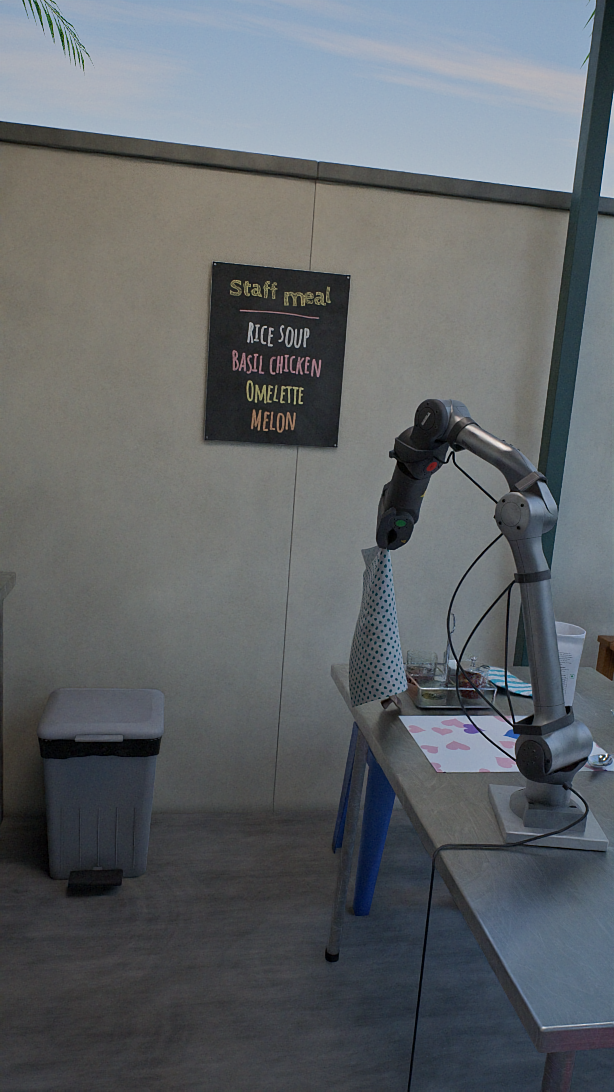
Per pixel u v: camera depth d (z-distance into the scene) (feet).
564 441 7.904
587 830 3.818
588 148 7.373
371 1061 5.478
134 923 6.702
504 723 5.195
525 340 8.073
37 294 7.235
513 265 7.902
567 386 7.796
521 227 7.841
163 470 7.732
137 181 7.187
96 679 8.031
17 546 7.645
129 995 5.911
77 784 6.997
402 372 7.929
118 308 7.373
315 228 7.521
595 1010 2.749
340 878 6.255
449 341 7.946
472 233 7.773
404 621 8.460
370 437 8.006
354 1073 5.371
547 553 8.113
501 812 3.929
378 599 5.093
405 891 7.411
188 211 7.307
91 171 7.109
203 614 8.082
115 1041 5.490
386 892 7.375
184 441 7.710
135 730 6.943
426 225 7.686
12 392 7.364
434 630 8.538
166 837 8.011
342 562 8.217
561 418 7.851
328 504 8.071
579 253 7.554
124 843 7.214
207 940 6.560
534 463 8.351
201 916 6.853
